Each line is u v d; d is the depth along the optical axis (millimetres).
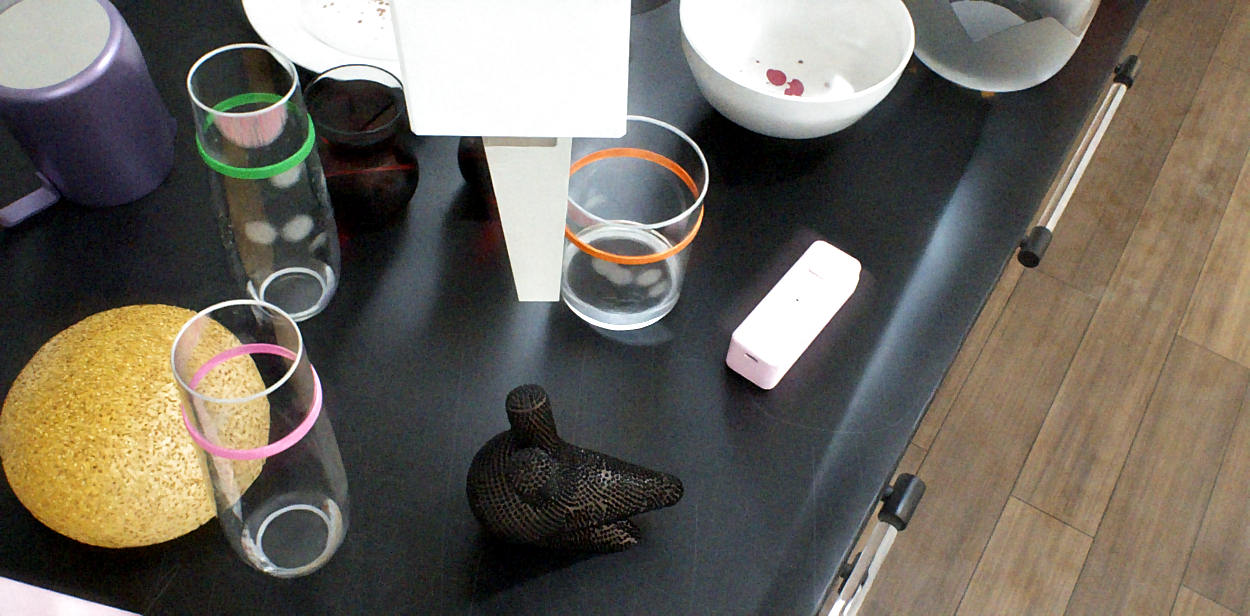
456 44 273
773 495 630
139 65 666
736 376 674
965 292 726
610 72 280
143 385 557
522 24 268
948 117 820
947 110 824
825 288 684
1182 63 2337
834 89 812
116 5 816
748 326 662
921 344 699
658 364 675
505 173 349
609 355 675
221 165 562
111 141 667
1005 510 1698
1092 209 2075
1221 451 1791
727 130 795
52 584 568
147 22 808
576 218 620
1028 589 1627
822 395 671
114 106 653
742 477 635
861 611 1586
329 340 665
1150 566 1664
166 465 550
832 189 770
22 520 586
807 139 796
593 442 640
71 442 544
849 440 655
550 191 357
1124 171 2139
